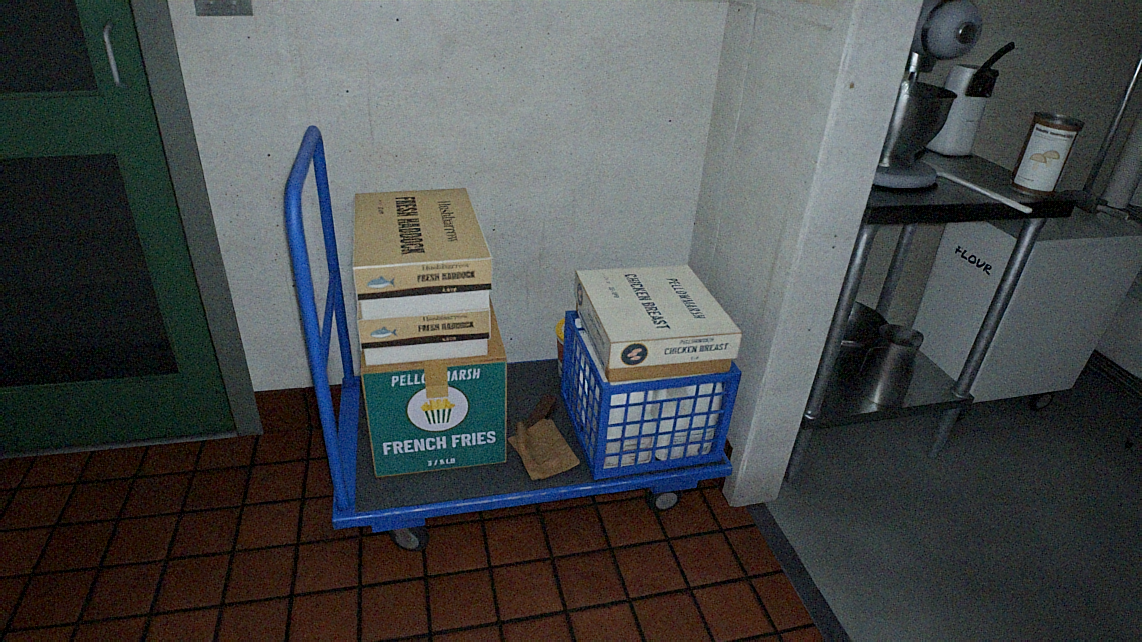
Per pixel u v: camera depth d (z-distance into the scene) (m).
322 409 1.314
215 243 1.617
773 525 1.750
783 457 1.740
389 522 1.480
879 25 1.175
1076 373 2.116
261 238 1.651
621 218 1.861
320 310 1.790
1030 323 1.919
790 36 1.374
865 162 1.321
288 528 1.654
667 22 1.608
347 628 1.431
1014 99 1.957
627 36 1.604
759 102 1.518
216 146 1.513
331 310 1.496
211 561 1.552
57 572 1.490
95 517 1.635
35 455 1.800
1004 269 1.840
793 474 1.875
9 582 1.453
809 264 1.424
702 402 1.546
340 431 1.684
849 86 1.225
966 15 1.288
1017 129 2.018
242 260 1.669
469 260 1.321
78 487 1.715
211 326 1.727
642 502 1.802
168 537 1.602
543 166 1.728
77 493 1.697
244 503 1.714
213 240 1.612
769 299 1.547
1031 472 1.976
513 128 1.658
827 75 1.247
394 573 1.562
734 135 1.643
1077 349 2.047
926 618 1.525
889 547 1.705
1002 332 1.910
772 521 1.762
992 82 1.684
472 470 1.591
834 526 1.760
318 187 1.541
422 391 1.454
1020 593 1.593
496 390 1.500
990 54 1.858
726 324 1.477
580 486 1.571
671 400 1.505
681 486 1.676
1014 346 1.959
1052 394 2.207
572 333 1.654
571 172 1.755
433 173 1.670
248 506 1.705
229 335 1.753
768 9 1.439
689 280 1.649
